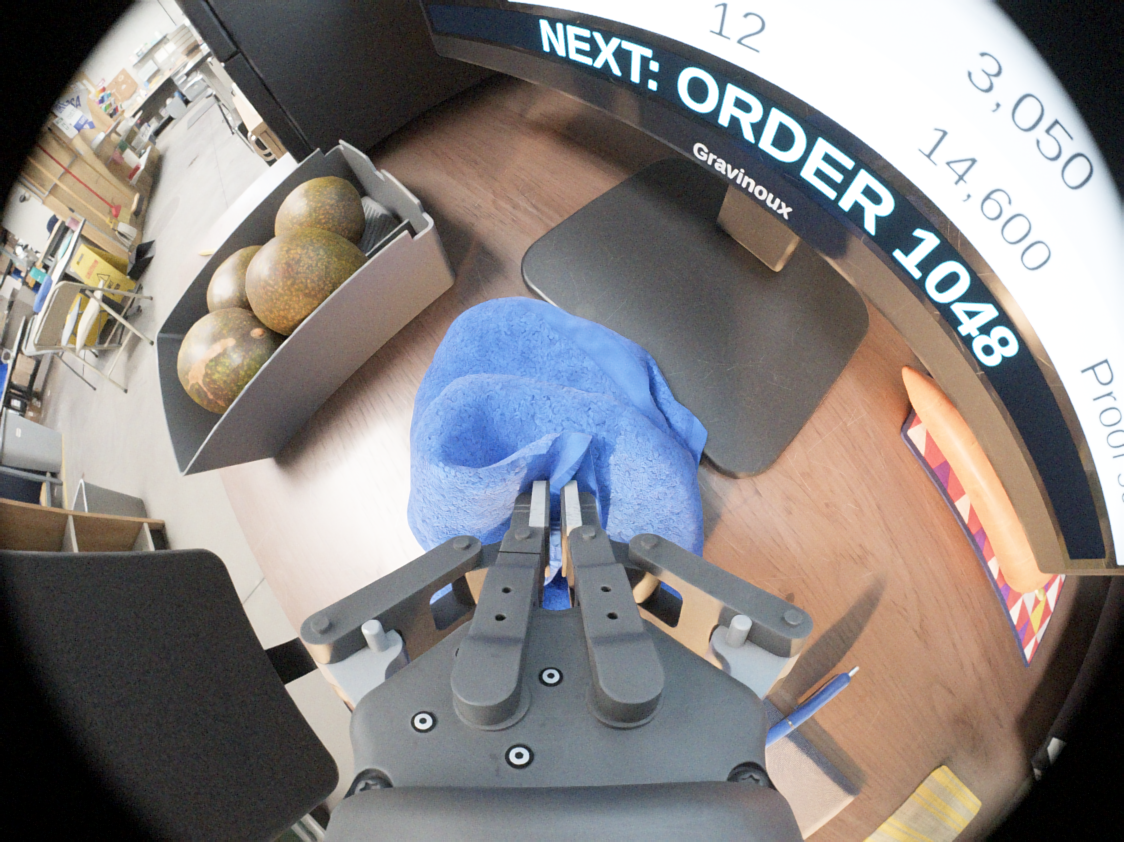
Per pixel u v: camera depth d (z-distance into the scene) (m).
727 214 0.222
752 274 0.230
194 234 1.484
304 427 0.245
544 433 0.161
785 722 0.161
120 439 1.184
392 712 0.052
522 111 0.310
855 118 0.071
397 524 0.222
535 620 0.080
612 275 0.237
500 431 0.158
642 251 0.240
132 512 0.962
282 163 0.346
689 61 0.098
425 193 0.289
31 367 1.860
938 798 0.106
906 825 0.105
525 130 0.300
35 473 1.010
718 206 0.246
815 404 0.206
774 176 0.117
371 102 0.259
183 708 0.198
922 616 0.171
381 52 0.219
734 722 0.050
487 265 0.262
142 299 1.441
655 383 0.205
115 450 1.174
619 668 0.058
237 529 0.996
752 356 0.217
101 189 1.147
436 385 0.212
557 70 0.149
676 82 0.111
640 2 0.085
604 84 0.139
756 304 0.225
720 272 0.232
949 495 0.187
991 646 0.147
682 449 0.185
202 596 0.337
